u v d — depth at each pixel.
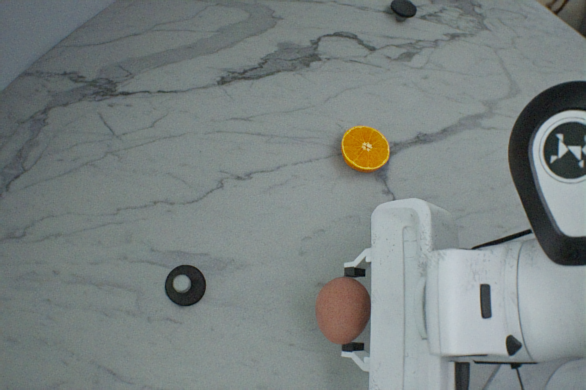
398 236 0.306
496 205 0.495
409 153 0.519
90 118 0.514
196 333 0.409
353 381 0.396
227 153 0.502
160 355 0.395
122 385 0.377
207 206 0.471
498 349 0.182
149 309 0.415
